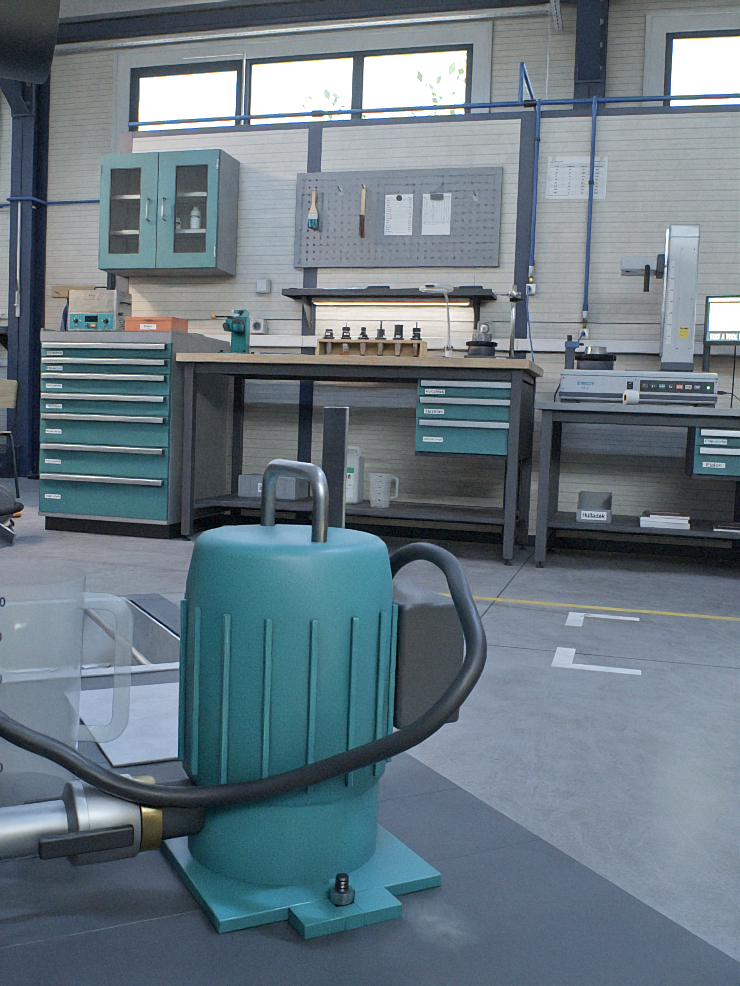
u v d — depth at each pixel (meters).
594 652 2.642
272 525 0.627
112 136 8.331
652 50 7.100
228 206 5.127
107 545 4.393
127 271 5.255
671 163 4.634
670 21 7.054
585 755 1.801
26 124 8.321
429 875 0.570
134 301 5.460
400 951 0.500
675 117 4.614
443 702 0.508
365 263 5.062
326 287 5.148
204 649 0.555
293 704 0.539
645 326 4.720
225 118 5.267
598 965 0.491
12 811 0.528
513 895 0.565
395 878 0.565
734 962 0.497
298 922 0.514
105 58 8.336
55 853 0.514
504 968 0.486
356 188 5.048
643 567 4.332
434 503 5.069
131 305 4.941
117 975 0.466
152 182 5.088
